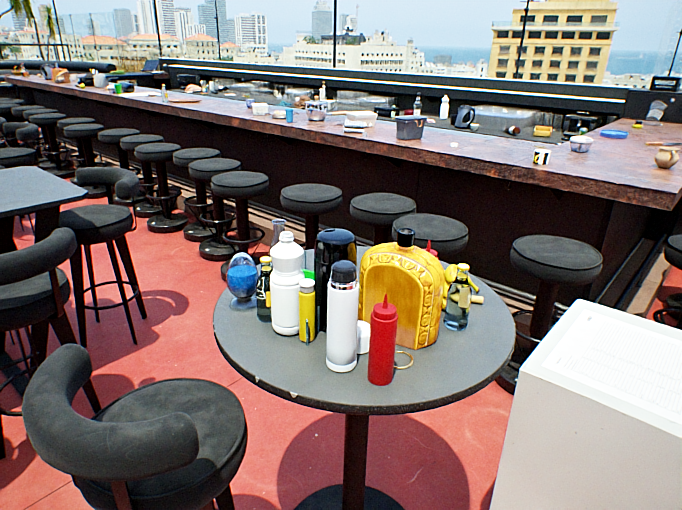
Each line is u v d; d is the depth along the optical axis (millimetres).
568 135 4413
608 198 2279
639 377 1271
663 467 1129
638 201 2199
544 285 2343
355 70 6233
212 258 3902
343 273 947
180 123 5039
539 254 2210
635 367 1310
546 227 2792
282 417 2305
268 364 1057
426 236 2410
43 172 2522
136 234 4429
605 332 1469
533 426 1334
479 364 1070
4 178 2403
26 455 2070
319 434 2209
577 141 2808
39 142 6882
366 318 1146
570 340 1425
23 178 2409
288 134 3604
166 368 2633
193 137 4955
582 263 2145
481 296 1359
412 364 1066
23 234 4382
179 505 1045
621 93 4332
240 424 1222
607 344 1409
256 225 4252
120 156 5056
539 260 2178
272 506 1863
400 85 5648
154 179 5514
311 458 2081
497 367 1061
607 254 2847
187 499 1051
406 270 1049
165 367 2641
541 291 2364
